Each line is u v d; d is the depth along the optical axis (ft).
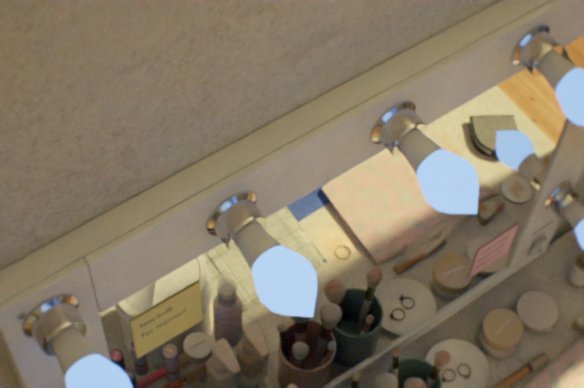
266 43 2.713
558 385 5.031
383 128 3.135
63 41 2.243
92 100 2.450
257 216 2.921
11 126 2.337
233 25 2.573
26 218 2.622
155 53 2.468
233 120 2.882
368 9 2.887
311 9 2.723
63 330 2.714
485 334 5.063
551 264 5.462
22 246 2.698
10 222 2.592
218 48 2.604
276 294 2.798
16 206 2.561
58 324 2.704
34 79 2.273
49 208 2.653
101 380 2.608
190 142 2.832
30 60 2.222
